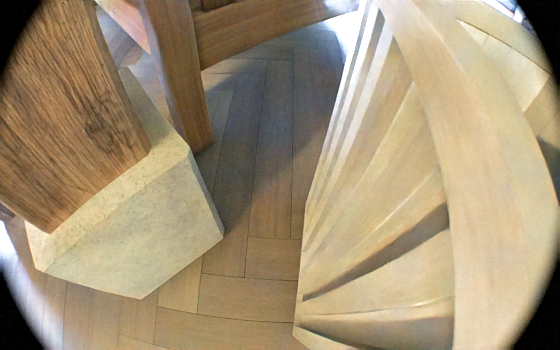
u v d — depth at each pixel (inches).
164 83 15.82
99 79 6.04
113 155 8.38
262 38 18.68
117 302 15.15
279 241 18.58
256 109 25.11
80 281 9.05
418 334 2.76
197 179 11.42
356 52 7.83
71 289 14.93
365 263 5.81
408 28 3.31
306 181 21.22
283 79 27.67
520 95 7.11
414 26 3.09
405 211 3.81
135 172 9.35
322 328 8.75
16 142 4.66
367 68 6.69
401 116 4.11
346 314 6.34
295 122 24.41
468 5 5.07
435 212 3.18
